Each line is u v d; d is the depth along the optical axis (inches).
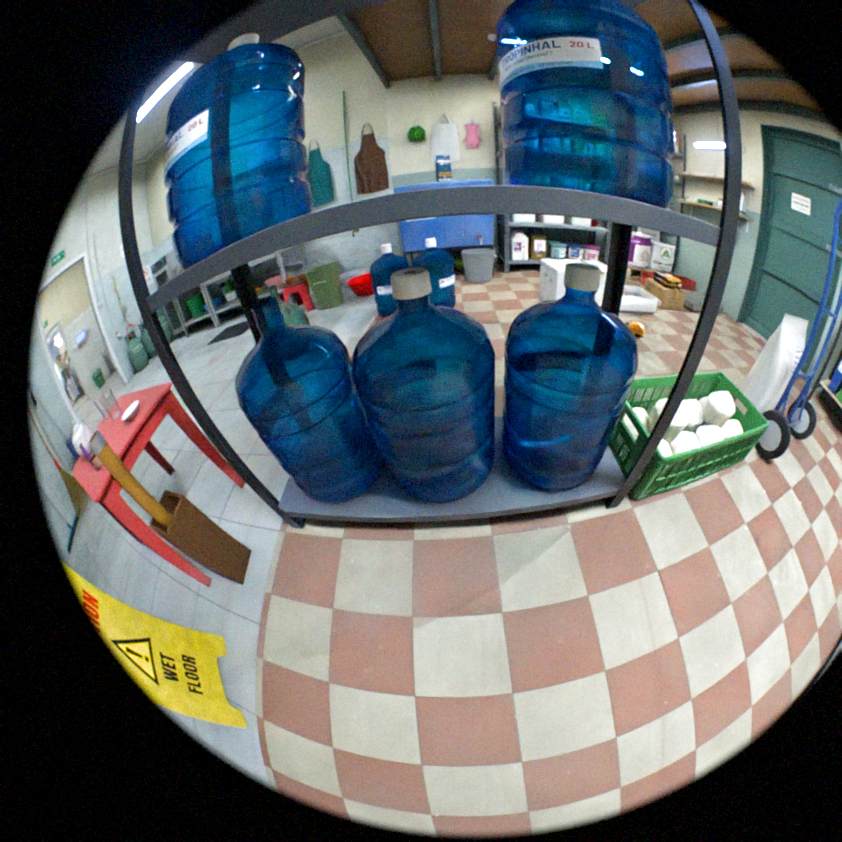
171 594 11.86
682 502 24.60
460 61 46.77
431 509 23.32
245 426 37.65
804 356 18.53
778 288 48.12
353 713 9.61
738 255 59.53
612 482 24.22
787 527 16.42
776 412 23.76
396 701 11.45
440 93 62.76
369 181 84.04
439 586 20.72
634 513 24.88
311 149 69.60
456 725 9.86
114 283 40.60
